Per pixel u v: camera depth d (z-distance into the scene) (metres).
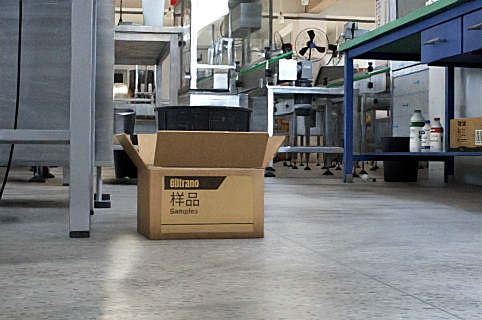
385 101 9.052
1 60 2.299
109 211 2.237
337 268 1.146
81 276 1.043
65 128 2.330
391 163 5.094
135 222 1.887
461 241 1.516
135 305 0.849
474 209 2.454
